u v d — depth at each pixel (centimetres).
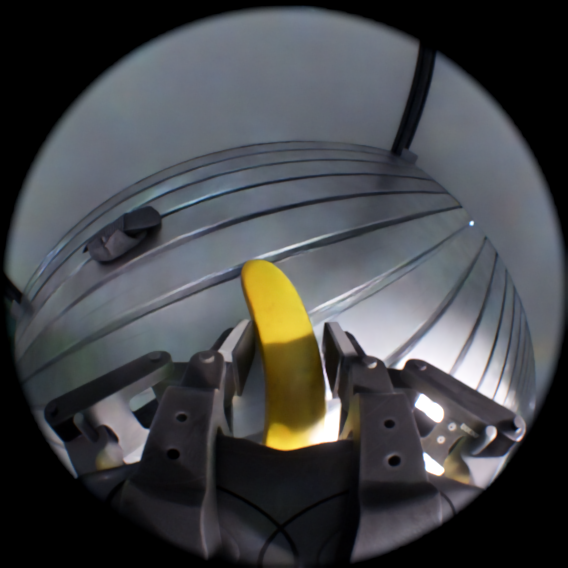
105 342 9.3
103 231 12.3
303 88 18.7
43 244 10.2
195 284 12.8
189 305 11.8
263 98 19.1
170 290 12.2
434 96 14.0
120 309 10.9
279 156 24.5
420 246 17.0
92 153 9.9
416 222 19.3
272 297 9.4
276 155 24.7
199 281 12.8
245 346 7.8
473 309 13.5
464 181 24.9
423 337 11.8
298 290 13.0
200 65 8.5
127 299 11.4
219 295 12.3
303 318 9.0
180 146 20.9
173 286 12.4
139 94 7.5
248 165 22.2
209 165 22.3
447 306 13.7
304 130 28.2
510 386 7.5
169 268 13.1
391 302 13.1
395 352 12.3
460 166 23.5
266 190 18.8
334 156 26.9
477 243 21.4
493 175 14.7
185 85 11.0
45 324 7.3
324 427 6.4
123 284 12.0
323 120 26.8
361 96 21.6
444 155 26.2
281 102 20.8
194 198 17.7
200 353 5.5
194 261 13.6
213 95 15.2
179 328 10.9
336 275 13.9
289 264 14.0
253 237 15.1
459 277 15.6
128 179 19.5
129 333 10.1
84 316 9.8
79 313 9.8
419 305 13.2
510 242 17.5
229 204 17.2
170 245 14.7
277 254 14.8
